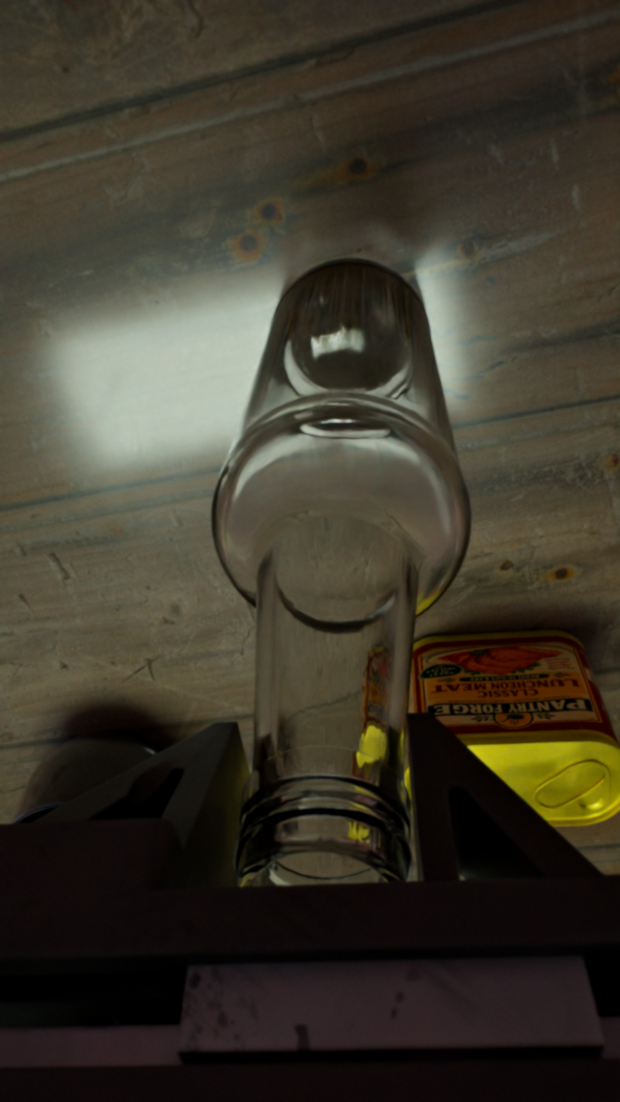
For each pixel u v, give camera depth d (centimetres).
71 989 8.8
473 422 35.5
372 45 27.9
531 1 26.9
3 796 52.0
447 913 8.0
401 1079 6.9
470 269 31.9
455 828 12.9
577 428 35.4
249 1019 7.6
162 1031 8.1
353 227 31.3
